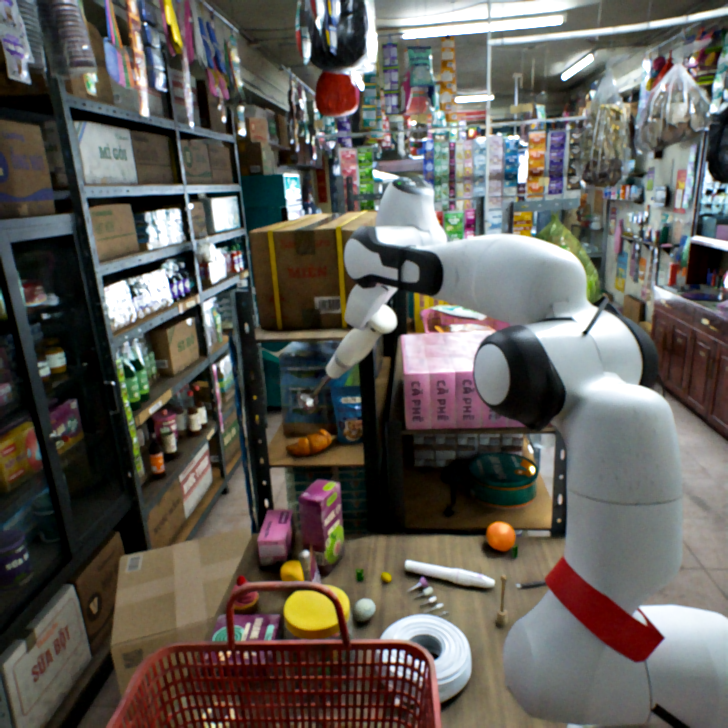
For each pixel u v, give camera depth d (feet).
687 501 11.070
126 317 8.674
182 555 7.425
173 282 10.243
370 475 4.910
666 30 16.827
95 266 7.573
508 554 4.560
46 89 7.363
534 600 4.054
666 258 19.846
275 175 14.767
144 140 9.274
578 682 1.908
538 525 4.948
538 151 11.922
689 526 10.301
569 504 2.029
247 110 17.027
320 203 31.209
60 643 7.007
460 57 18.563
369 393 4.684
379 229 3.073
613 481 1.860
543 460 12.980
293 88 17.172
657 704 1.903
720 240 15.112
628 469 1.839
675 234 19.087
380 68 19.555
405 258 2.704
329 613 3.332
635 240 21.587
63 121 7.030
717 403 13.413
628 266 23.436
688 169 17.904
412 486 5.690
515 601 4.055
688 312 14.740
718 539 9.902
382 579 4.317
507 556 4.537
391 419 5.036
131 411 8.762
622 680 1.900
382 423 5.720
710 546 9.733
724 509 10.747
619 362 2.091
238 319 4.608
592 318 2.134
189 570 7.118
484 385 2.104
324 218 6.171
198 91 12.083
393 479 4.899
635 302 22.127
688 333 14.765
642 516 1.840
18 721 6.363
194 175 11.308
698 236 16.187
